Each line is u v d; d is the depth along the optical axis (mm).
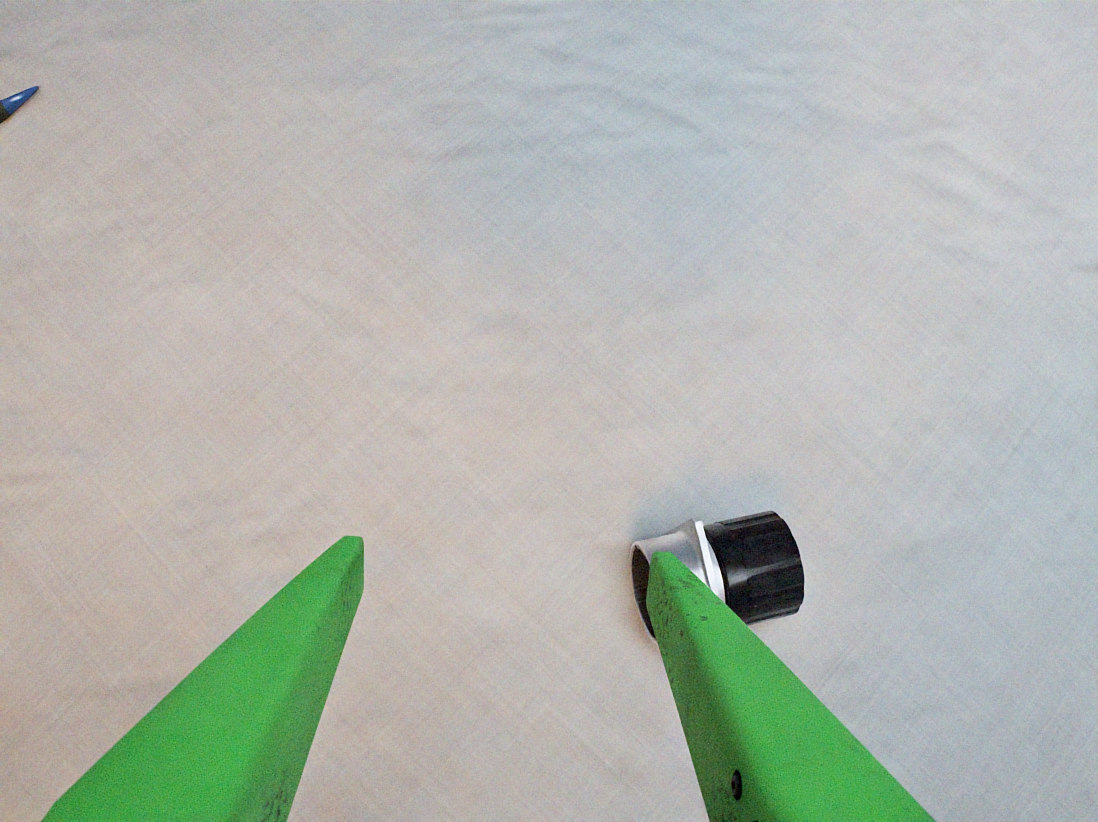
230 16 380
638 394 343
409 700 305
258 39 377
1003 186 387
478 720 305
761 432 343
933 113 395
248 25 379
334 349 339
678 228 365
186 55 372
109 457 319
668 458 337
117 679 297
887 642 324
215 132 362
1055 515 343
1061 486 347
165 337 334
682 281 358
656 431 340
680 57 391
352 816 292
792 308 359
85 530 311
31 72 364
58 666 296
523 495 329
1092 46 421
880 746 312
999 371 360
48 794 283
